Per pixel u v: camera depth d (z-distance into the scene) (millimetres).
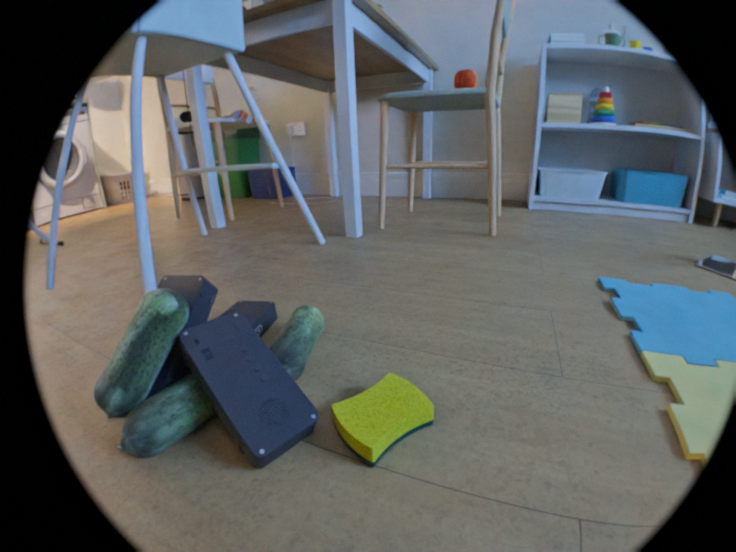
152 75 782
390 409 310
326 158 2149
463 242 978
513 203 1695
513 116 1660
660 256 825
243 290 666
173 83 2370
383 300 605
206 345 314
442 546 213
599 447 284
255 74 1346
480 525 226
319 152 2150
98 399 266
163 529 215
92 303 618
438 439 307
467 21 1552
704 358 378
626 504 226
